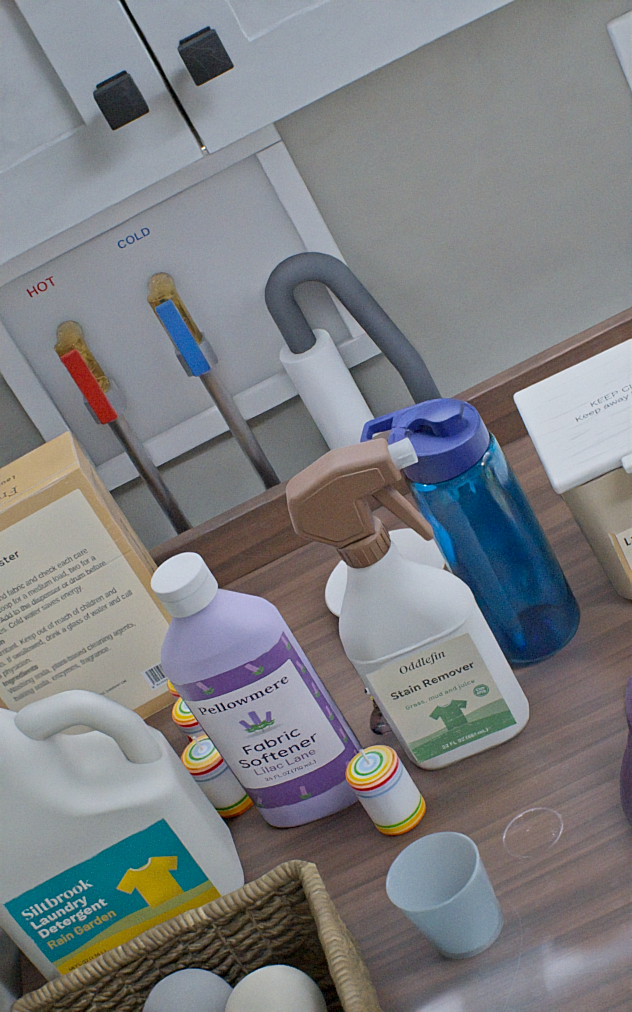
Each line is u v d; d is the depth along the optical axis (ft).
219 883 4.398
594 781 4.246
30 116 3.877
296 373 5.316
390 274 5.401
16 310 5.230
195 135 4.012
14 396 5.384
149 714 5.162
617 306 5.593
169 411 5.489
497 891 4.119
